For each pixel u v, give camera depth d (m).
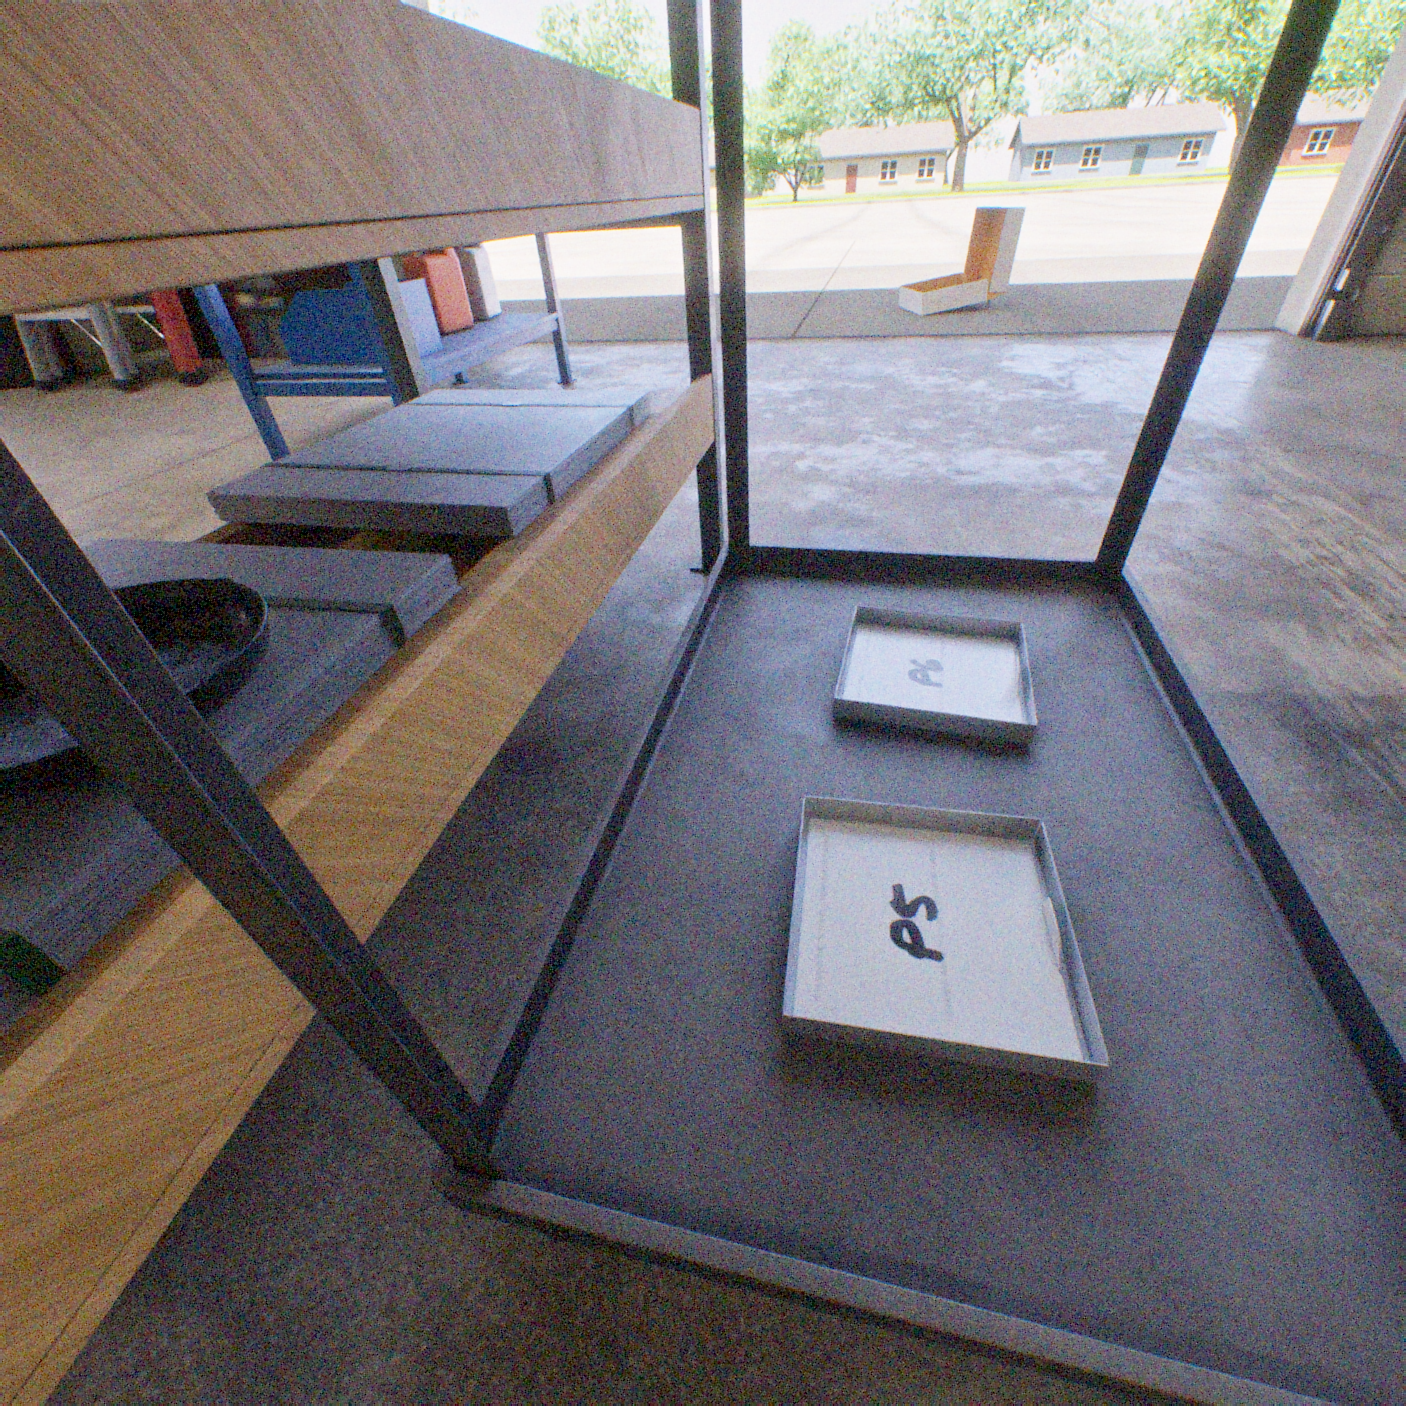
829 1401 0.395
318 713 0.460
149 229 0.234
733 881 0.545
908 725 0.687
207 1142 0.294
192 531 1.569
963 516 1.409
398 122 0.346
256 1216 0.483
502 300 5.030
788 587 0.940
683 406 0.919
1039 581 0.913
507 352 3.251
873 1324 0.325
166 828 0.181
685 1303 0.433
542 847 0.745
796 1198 0.372
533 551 0.552
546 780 0.831
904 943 0.489
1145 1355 0.292
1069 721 0.682
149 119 0.231
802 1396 0.397
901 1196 0.371
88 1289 0.250
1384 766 0.778
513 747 0.885
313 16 0.290
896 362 2.628
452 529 0.715
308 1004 0.344
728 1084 0.422
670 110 0.750
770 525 1.423
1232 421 1.824
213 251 0.257
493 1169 0.351
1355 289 2.480
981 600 0.884
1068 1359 0.292
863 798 0.611
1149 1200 0.363
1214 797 0.590
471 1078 0.552
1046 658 0.772
